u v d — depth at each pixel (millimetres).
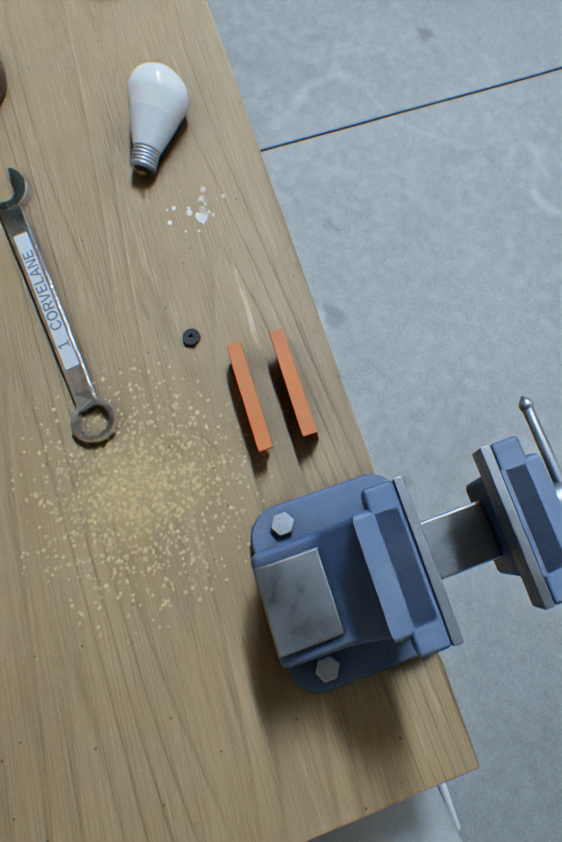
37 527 449
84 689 418
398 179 1612
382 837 505
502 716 1239
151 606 435
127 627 430
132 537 449
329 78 1706
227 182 540
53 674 420
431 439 1407
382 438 1405
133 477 461
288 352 465
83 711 414
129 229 524
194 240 522
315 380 488
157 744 409
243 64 1714
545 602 313
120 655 425
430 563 318
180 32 589
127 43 583
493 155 1642
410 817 523
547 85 1716
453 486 1376
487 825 1182
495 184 1615
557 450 1406
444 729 416
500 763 1214
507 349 1477
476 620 1293
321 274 1524
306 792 403
